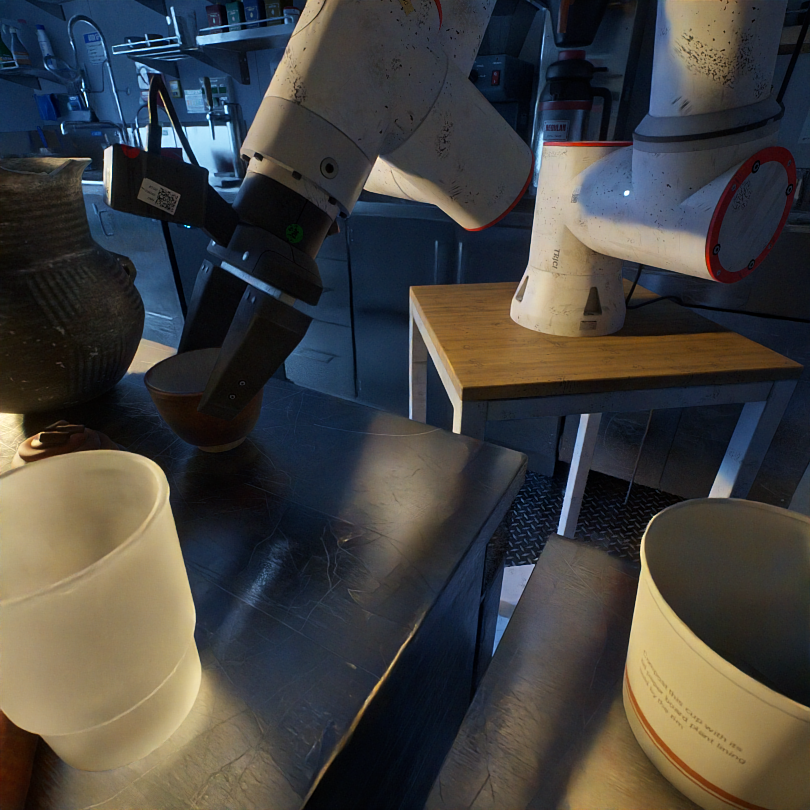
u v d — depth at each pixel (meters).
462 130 0.331
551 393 0.498
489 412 0.501
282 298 0.279
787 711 0.137
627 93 1.498
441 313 0.681
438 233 1.545
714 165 0.408
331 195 0.303
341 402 0.418
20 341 0.329
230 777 0.174
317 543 0.273
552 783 0.189
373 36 0.281
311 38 0.281
